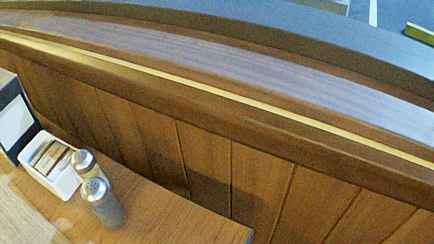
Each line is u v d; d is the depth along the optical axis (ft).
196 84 1.108
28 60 1.831
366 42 0.978
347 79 0.935
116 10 1.369
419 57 0.923
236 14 1.129
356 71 0.976
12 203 1.188
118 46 1.134
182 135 1.366
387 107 0.828
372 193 0.996
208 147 1.324
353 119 0.799
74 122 2.058
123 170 1.391
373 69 0.932
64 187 1.198
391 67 0.885
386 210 1.016
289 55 1.042
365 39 0.996
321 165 0.999
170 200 1.270
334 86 0.905
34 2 1.710
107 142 1.934
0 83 1.182
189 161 1.501
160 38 1.161
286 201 1.314
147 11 1.277
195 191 1.717
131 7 1.306
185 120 1.229
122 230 1.150
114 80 1.262
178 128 1.343
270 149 1.080
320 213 1.249
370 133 0.793
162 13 1.244
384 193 0.930
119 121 1.613
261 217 1.541
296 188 1.209
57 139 1.327
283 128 0.957
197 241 1.123
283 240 1.620
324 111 0.835
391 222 1.047
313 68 0.981
